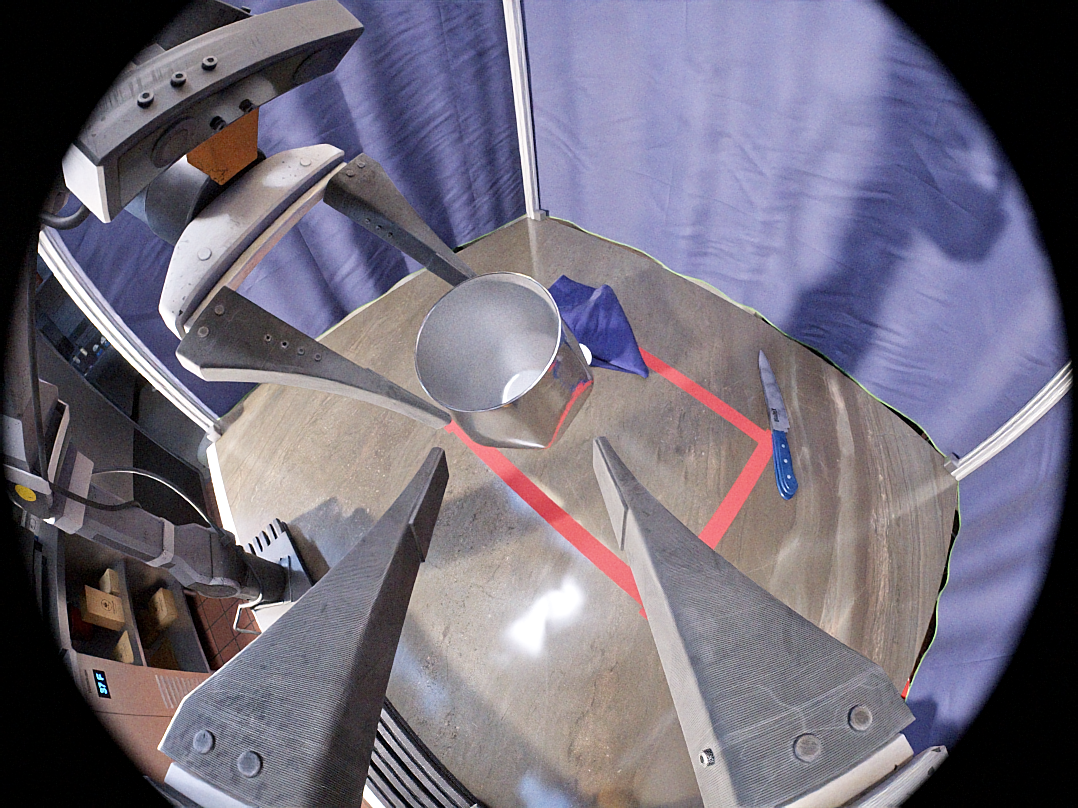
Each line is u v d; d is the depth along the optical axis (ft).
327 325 2.636
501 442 0.610
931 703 0.646
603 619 1.398
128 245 1.112
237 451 2.053
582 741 1.093
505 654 1.340
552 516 1.693
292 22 0.194
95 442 2.588
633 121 2.062
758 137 1.526
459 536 1.666
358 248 2.428
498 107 2.434
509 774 1.019
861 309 1.692
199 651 3.081
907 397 1.680
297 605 0.184
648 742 1.058
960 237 0.889
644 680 1.223
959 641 0.742
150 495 3.385
